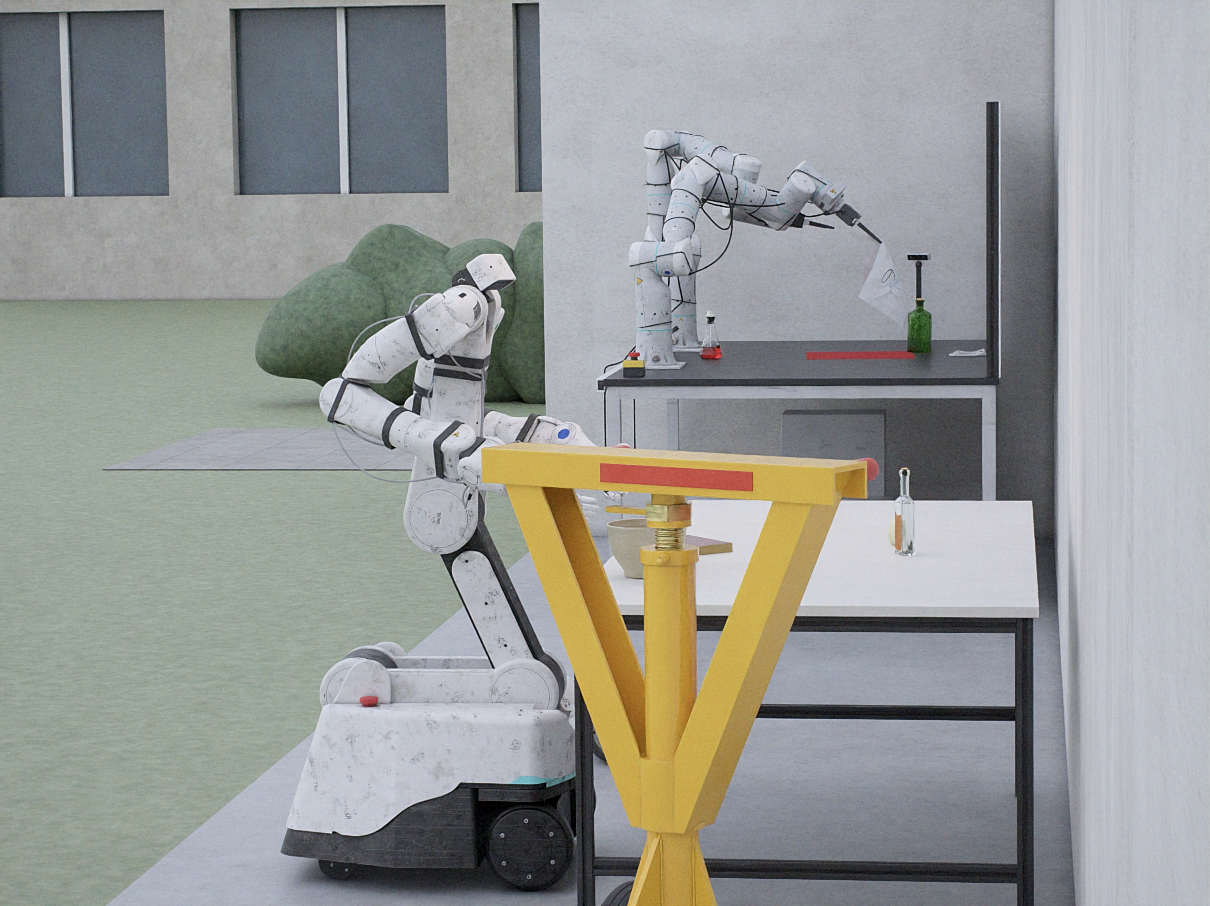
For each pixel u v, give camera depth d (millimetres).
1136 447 2656
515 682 6640
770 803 7371
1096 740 4279
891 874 5820
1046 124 11961
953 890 6501
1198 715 1679
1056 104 10937
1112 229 3438
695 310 11588
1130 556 2816
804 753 7962
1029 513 7120
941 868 5800
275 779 7729
